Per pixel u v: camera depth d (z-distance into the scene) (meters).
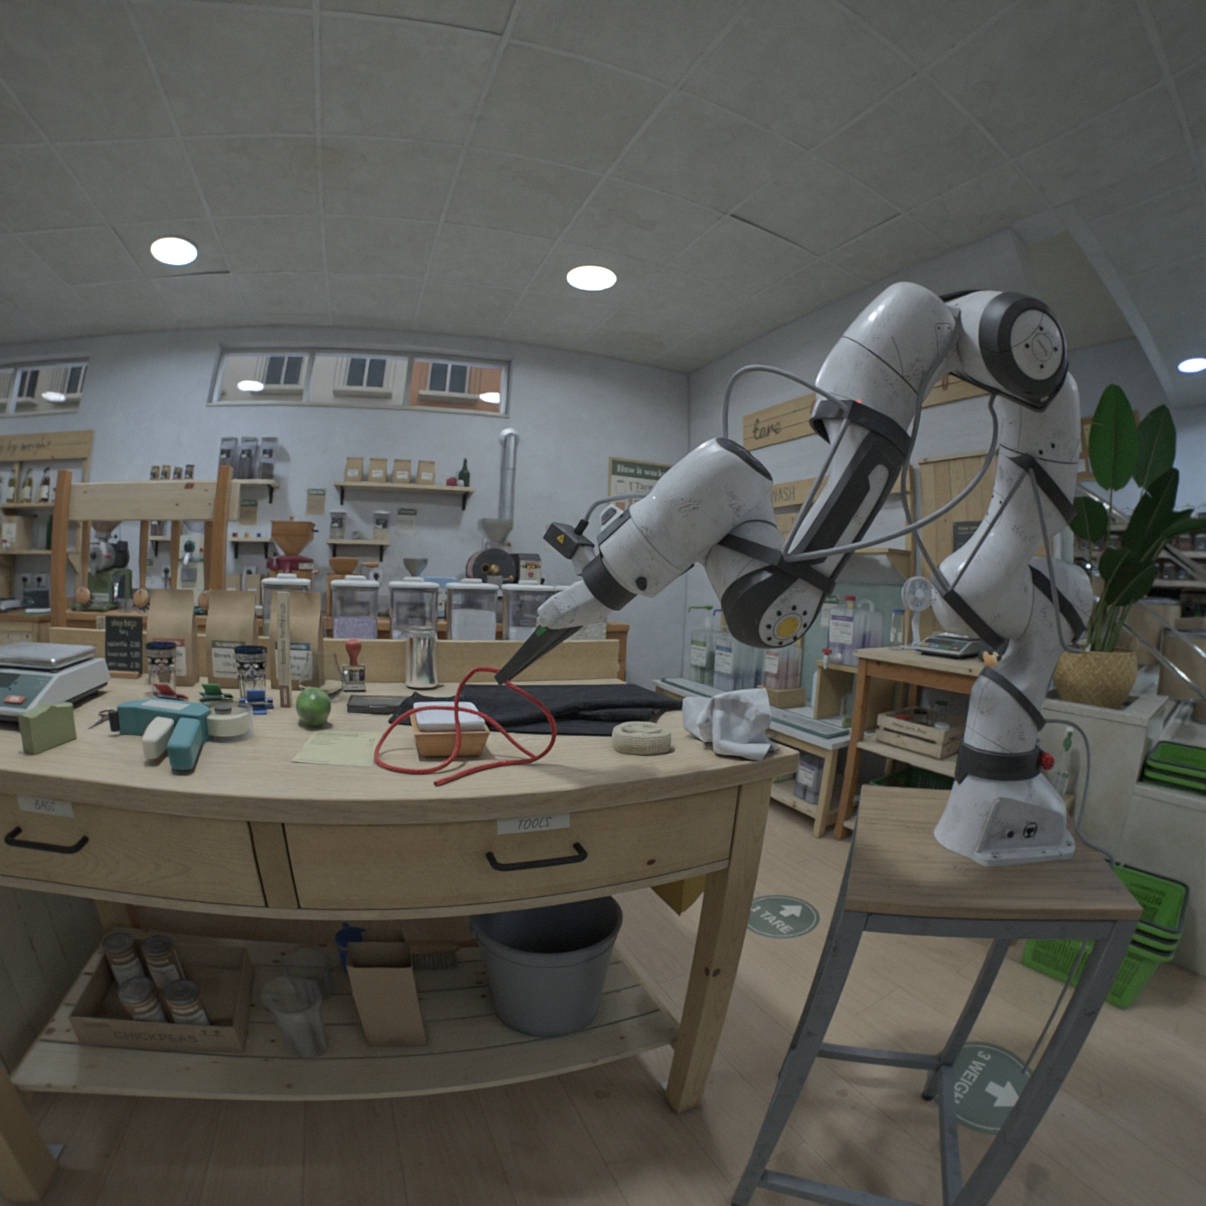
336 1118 0.644
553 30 1.016
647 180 1.840
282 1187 0.458
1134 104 0.718
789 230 2.087
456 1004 0.881
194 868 0.461
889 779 2.089
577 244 2.406
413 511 3.525
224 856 0.478
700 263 2.522
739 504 0.520
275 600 0.964
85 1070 0.416
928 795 0.740
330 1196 0.467
